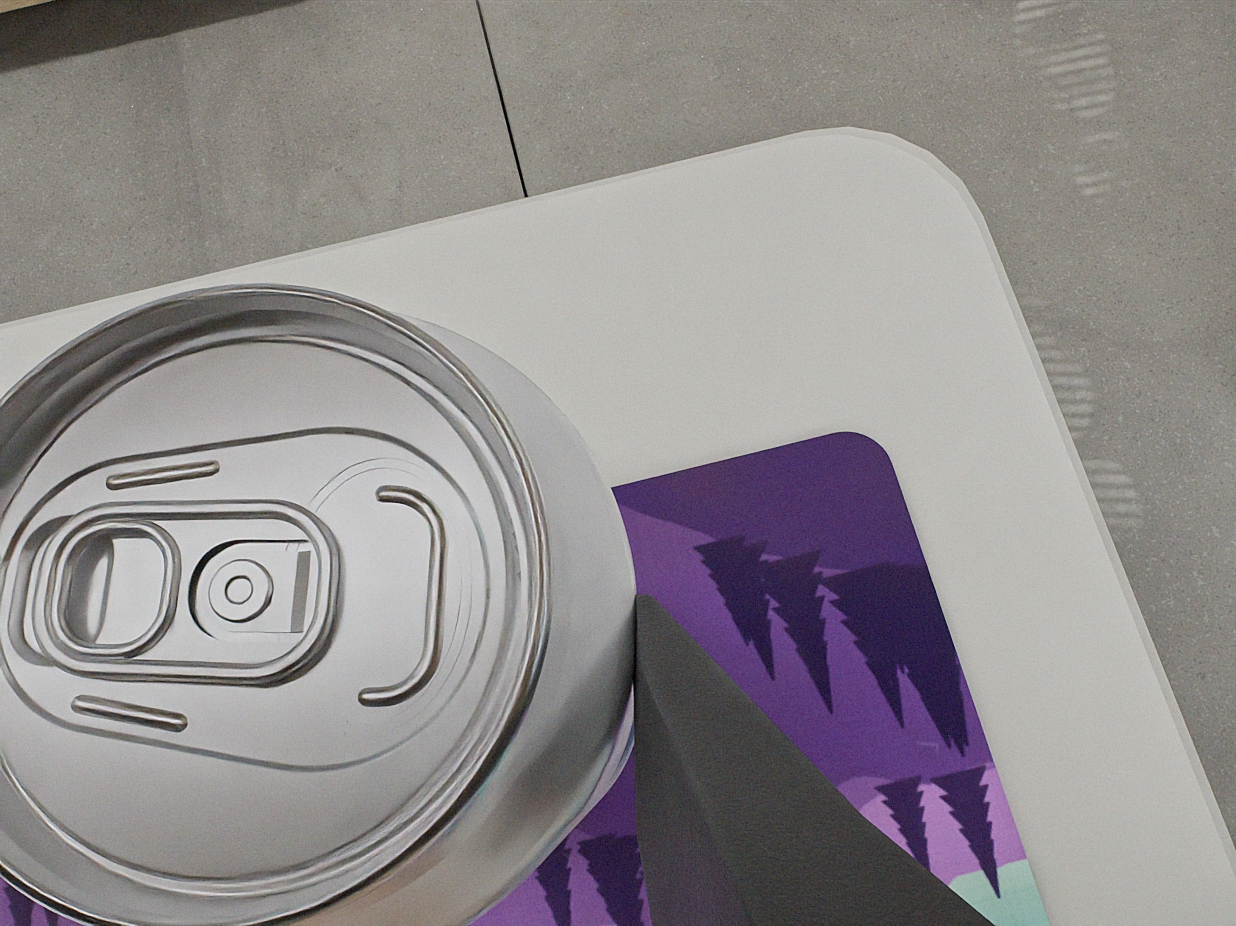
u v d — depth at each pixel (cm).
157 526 8.3
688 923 6.8
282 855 7.6
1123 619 24.4
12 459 8.7
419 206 112.8
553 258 27.8
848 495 25.3
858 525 25.1
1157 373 103.0
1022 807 23.3
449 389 8.7
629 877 23.1
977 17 115.9
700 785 6.4
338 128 116.1
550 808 8.6
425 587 8.2
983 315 26.7
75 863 7.8
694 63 116.1
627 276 27.6
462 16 119.6
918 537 25.2
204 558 8.4
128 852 7.7
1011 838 22.9
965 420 25.9
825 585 24.7
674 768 7.0
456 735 7.8
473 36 118.7
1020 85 113.1
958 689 23.9
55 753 7.9
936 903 5.4
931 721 23.7
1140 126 110.9
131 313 8.5
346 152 115.2
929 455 25.7
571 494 9.1
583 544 8.9
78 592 8.4
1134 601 24.9
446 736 7.8
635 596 9.6
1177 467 100.2
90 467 8.6
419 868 8.0
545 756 8.4
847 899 5.4
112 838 7.7
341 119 116.5
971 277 27.0
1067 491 25.3
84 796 7.8
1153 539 98.3
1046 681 24.1
